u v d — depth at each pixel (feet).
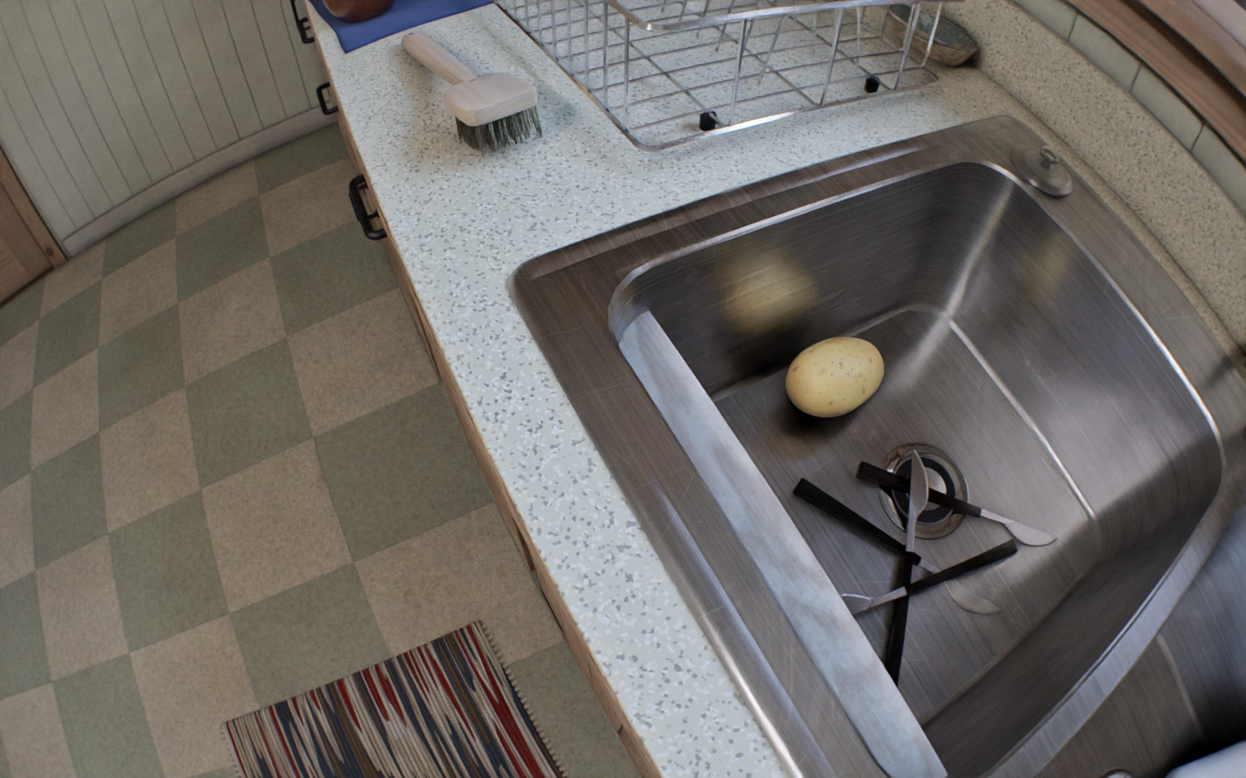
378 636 3.834
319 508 4.275
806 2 2.107
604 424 1.176
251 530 4.170
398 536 4.189
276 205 5.873
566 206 1.477
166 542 4.081
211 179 6.184
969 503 1.723
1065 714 0.862
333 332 5.044
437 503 4.315
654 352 1.422
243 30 5.117
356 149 1.631
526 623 3.908
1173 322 1.333
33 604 3.676
